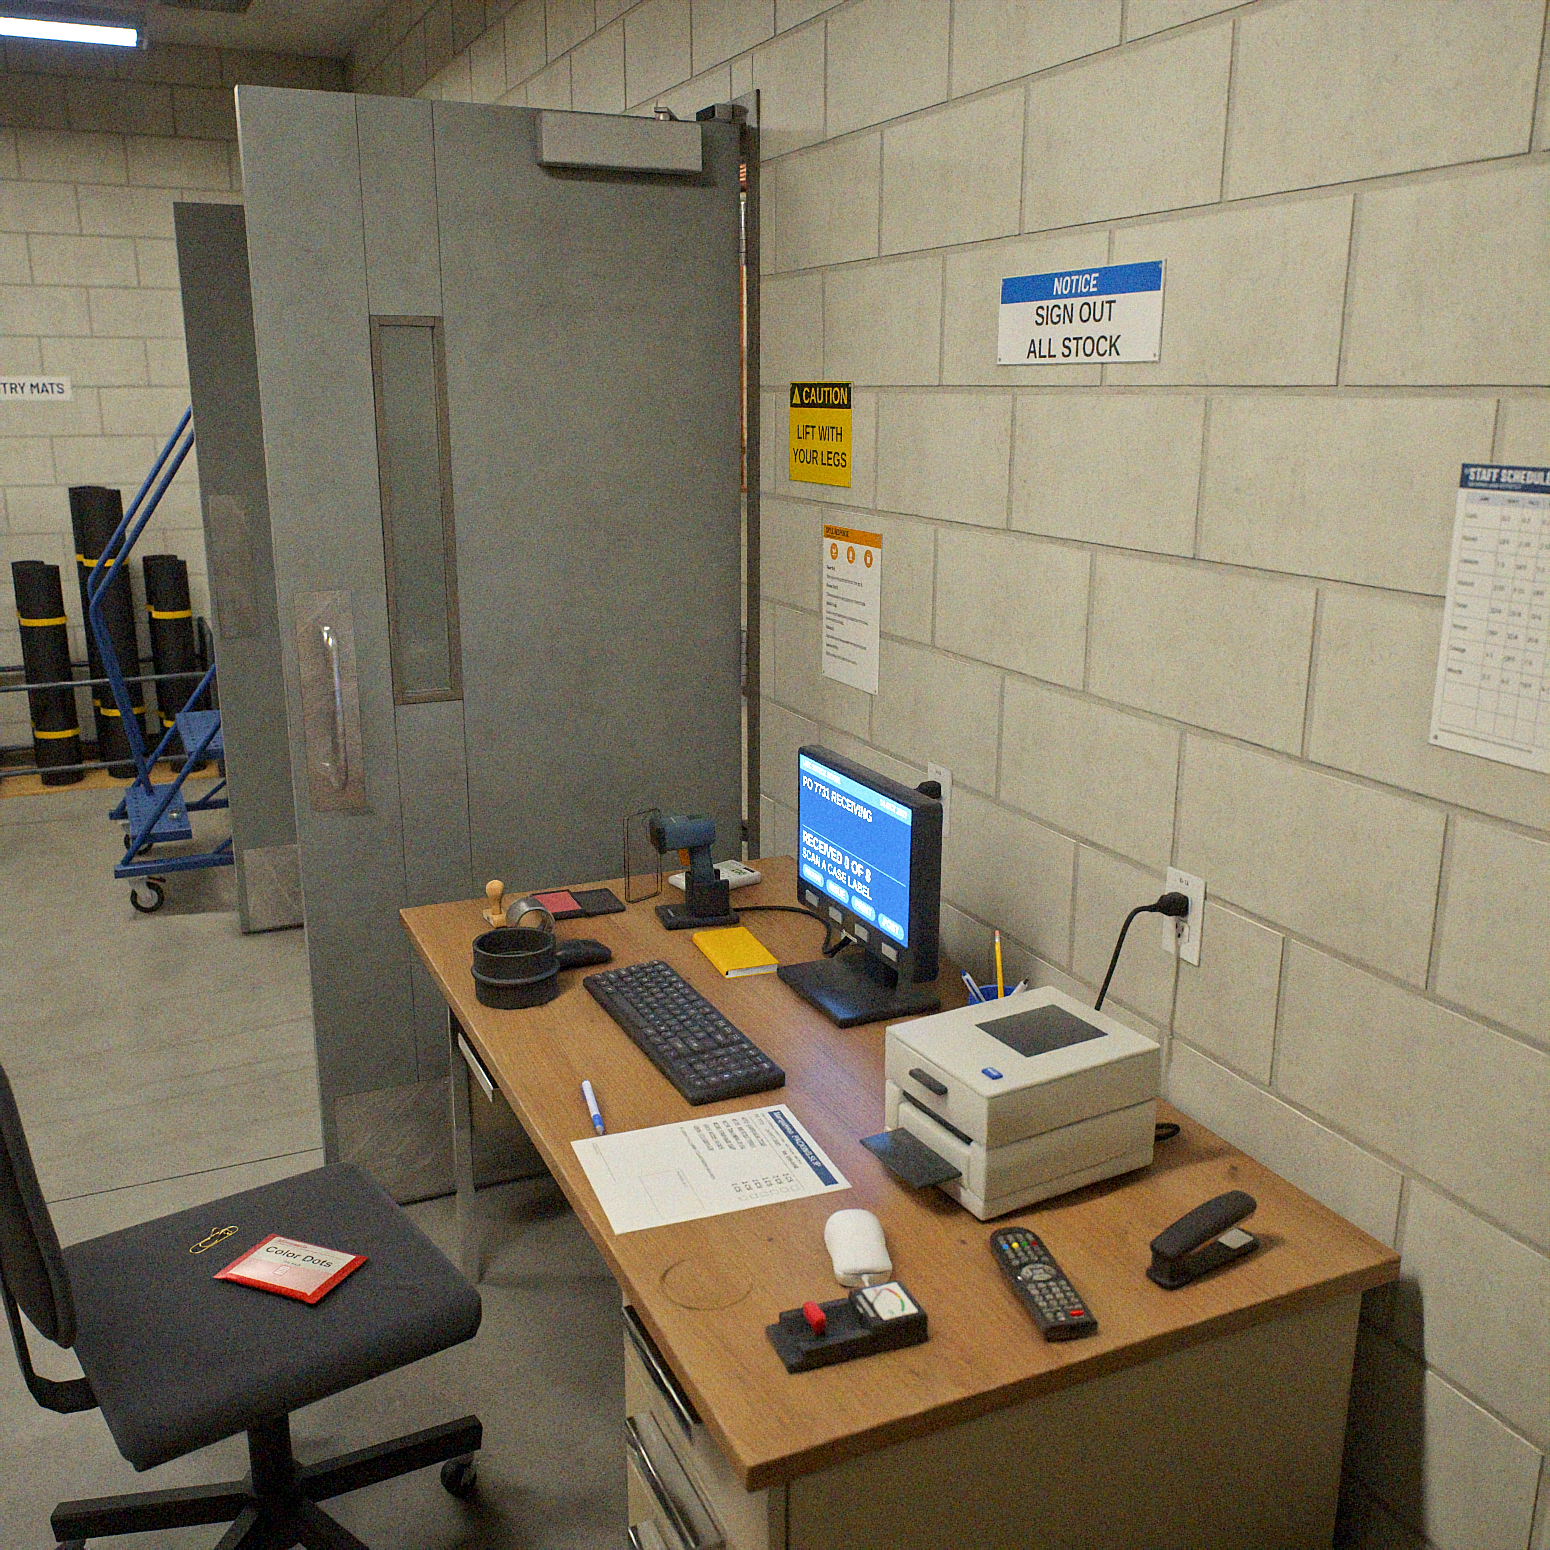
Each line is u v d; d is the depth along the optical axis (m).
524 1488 2.248
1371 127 1.482
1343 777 1.609
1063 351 1.973
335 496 2.635
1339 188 1.530
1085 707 2.017
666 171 2.715
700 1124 1.831
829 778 2.211
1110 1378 1.444
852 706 2.648
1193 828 1.840
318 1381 1.791
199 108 6.183
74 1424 2.385
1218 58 1.664
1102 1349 1.405
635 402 2.826
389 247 2.577
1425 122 1.423
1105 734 1.982
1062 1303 1.442
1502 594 1.397
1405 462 1.487
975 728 2.279
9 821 5.687
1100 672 1.979
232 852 4.776
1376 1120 1.614
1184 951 1.872
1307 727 1.650
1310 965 1.681
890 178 2.339
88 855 5.277
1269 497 1.662
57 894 4.871
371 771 2.777
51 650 5.998
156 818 4.652
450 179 2.593
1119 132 1.830
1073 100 1.904
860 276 2.459
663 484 2.888
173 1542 2.142
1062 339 1.973
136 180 6.148
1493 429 1.391
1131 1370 1.454
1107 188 1.862
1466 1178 1.511
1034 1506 1.441
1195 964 1.855
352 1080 2.903
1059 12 1.912
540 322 2.716
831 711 2.727
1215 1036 1.842
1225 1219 1.527
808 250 2.619
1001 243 2.087
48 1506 2.210
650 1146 1.778
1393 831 1.550
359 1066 2.902
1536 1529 1.480
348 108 2.499
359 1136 2.935
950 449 2.261
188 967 4.261
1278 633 1.672
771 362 2.805
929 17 2.189
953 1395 1.341
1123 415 1.879
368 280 2.575
